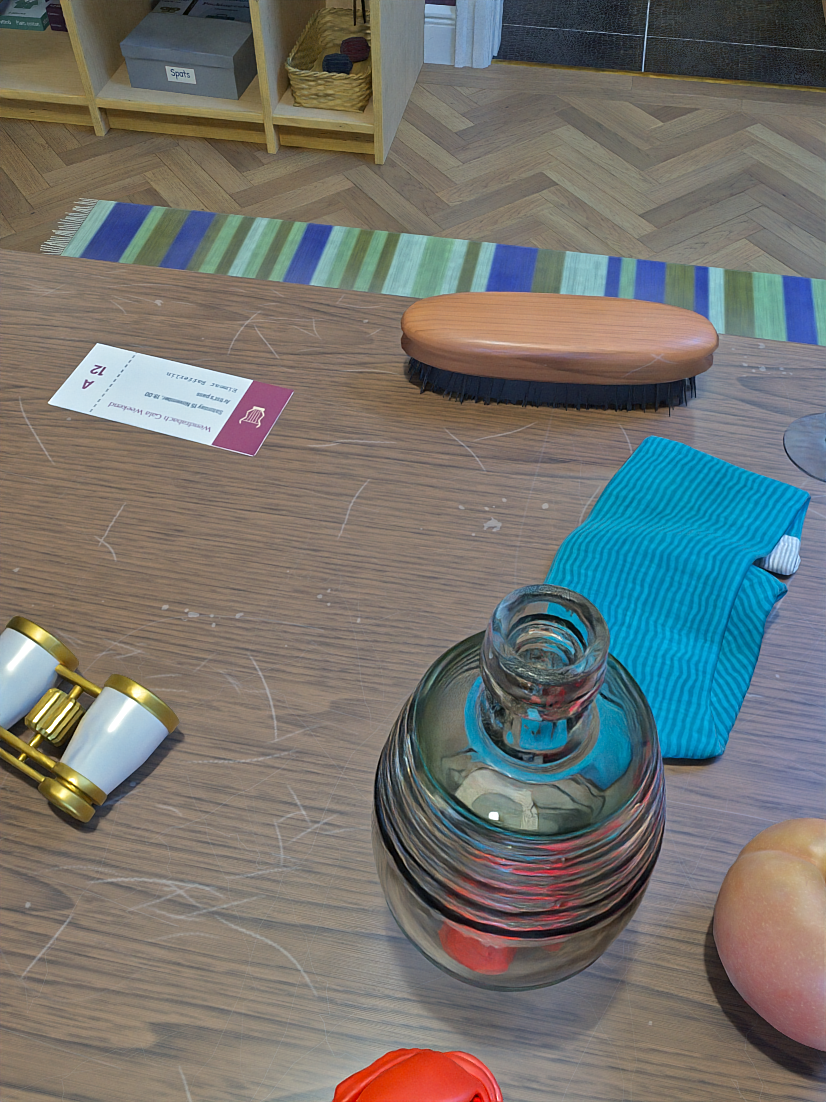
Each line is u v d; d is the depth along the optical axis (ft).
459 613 1.626
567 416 1.919
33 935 1.302
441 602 1.640
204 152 8.125
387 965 1.276
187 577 1.674
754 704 1.516
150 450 1.864
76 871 1.356
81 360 2.028
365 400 1.949
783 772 1.445
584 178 7.857
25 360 2.029
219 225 7.433
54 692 1.433
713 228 7.415
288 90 8.111
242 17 8.648
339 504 1.777
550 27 9.554
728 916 1.150
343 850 1.373
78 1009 1.244
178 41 7.887
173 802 1.419
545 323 1.852
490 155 8.080
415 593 1.652
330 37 8.511
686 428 1.897
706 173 7.897
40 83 8.200
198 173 7.923
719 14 9.722
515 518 1.755
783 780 1.437
